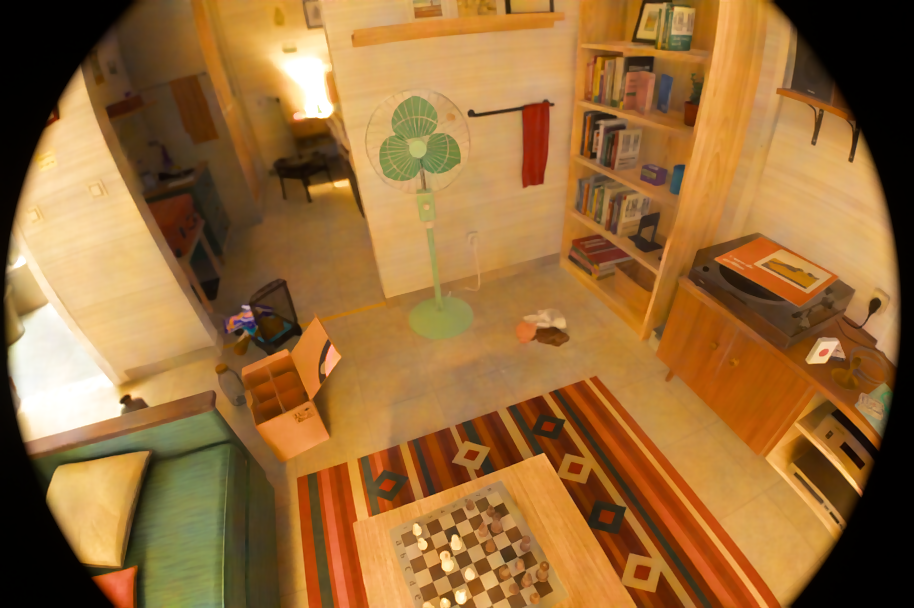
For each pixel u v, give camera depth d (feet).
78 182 4.649
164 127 9.224
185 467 3.624
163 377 6.688
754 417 4.115
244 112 13.613
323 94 14.267
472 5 5.056
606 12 5.517
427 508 3.217
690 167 4.581
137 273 5.689
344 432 5.537
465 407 5.712
